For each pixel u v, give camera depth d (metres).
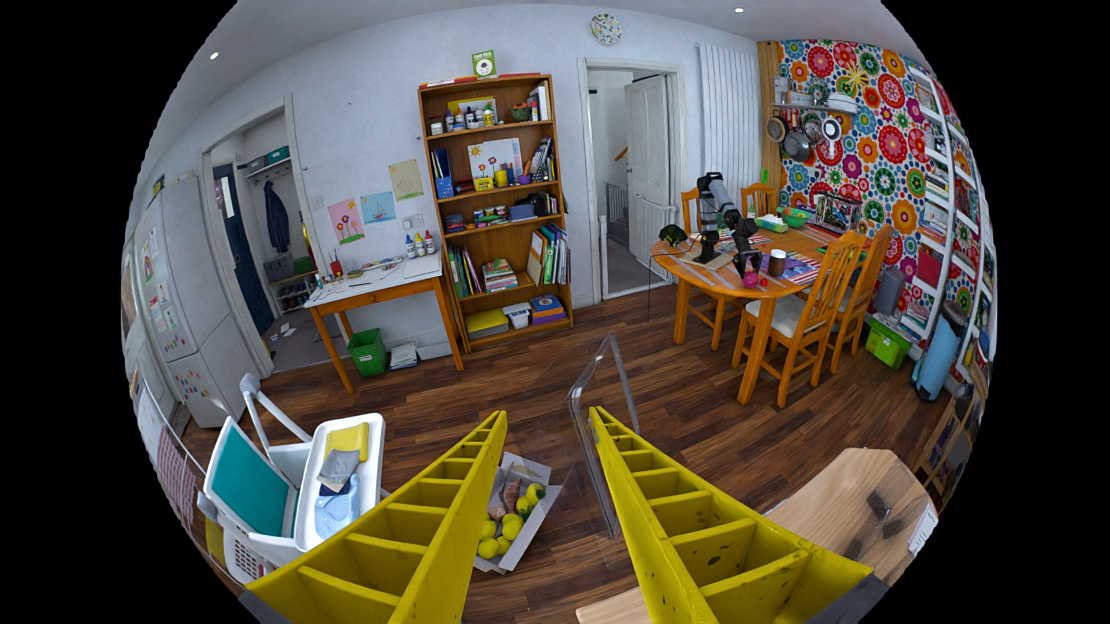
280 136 2.716
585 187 2.456
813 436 1.372
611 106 3.835
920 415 1.145
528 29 1.833
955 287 1.089
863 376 1.634
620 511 0.065
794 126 2.143
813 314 1.565
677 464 0.065
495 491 1.373
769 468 1.287
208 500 0.322
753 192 2.269
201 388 1.383
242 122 1.383
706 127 2.439
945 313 1.051
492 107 1.995
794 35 1.767
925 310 1.419
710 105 2.364
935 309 1.214
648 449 0.076
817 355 1.621
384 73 1.687
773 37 2.002
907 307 1.646
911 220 1.469
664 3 1.719
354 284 1.873
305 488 0.643
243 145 2.496
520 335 2.509
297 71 1.431
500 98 1.991
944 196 0.944
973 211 0.667
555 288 2.714
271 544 0.474
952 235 0.934
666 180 2.794
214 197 1.579
